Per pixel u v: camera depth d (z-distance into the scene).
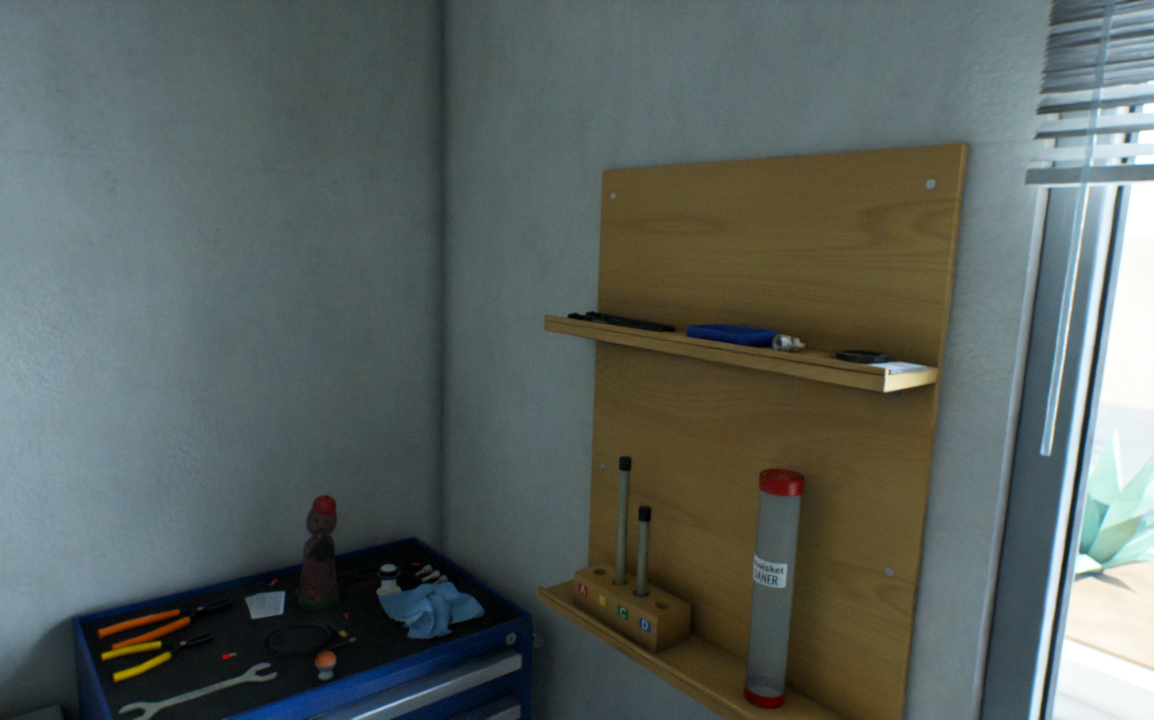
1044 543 0.793
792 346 0.909
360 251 1.534
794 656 1.005
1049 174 0.700
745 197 1.005
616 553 1.177
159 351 1.335
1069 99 0.690
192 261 1.346
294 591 1.435
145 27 1.250
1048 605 0.800
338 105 1.463
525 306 1.429
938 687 0.867
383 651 1.238
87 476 1.295
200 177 1.334
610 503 1.268
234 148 1.361
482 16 1.460
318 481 1.552
